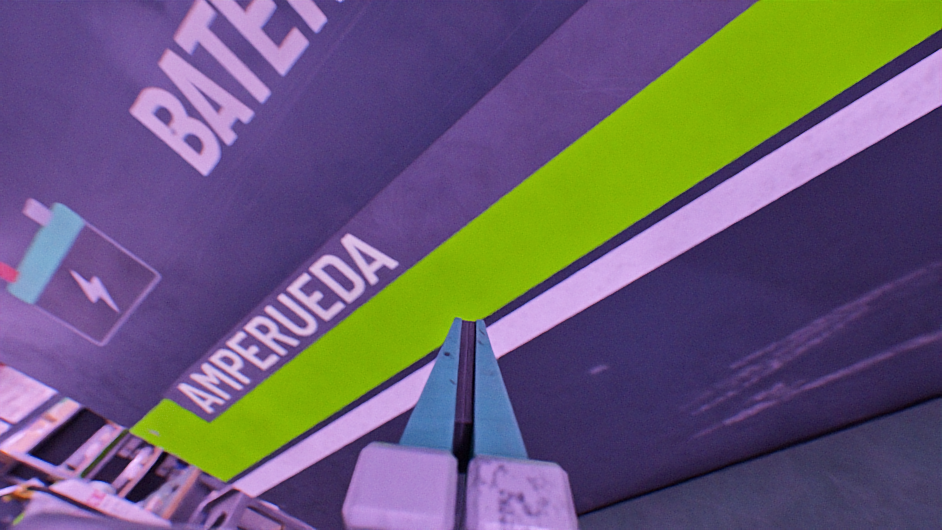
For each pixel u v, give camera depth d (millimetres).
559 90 214
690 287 278
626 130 224
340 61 214
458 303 298
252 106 229
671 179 237
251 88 223
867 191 234
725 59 202
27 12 210
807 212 244
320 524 504
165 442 423
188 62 219
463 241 269
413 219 261
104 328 334
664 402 343
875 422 329
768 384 324
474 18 200
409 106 224
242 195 261
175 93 228
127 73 224
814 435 355
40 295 318
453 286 290
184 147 244
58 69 225
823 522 308
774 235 253
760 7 190
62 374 372
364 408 372
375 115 228
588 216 254
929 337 289
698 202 244
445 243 271
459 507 460
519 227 261
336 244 276
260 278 297
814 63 201
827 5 188
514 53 207
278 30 208
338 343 328
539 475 53
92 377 372
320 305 306
